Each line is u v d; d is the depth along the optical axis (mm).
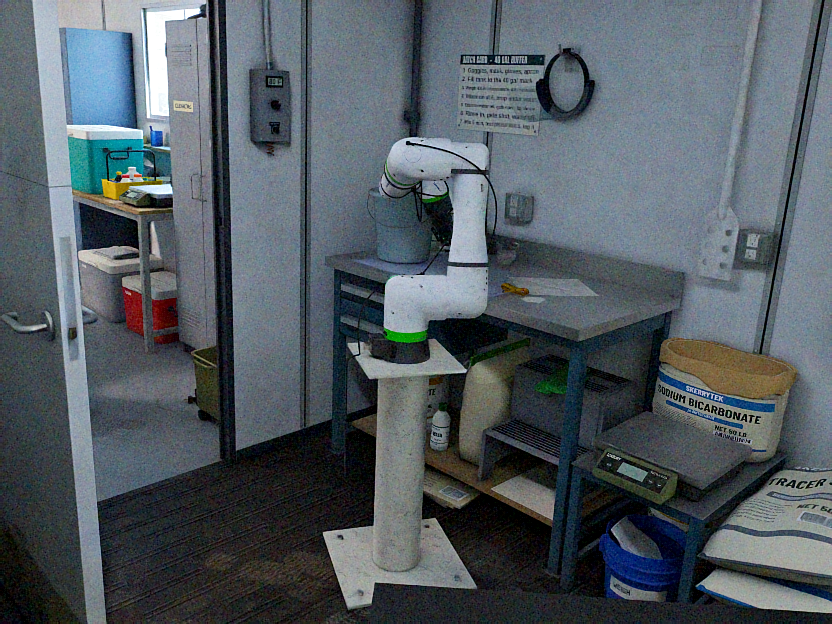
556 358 2935
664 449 2274
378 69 3250
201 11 3745
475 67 3153
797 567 1903
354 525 2761
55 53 1442
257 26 2809
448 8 3208
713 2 2433
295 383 3325
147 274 4274
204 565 2495
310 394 3400
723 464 2196
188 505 2843
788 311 2425
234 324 3036
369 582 2426
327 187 3203
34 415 1805
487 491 2791
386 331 2304
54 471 1761
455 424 3324
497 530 2770
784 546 1938
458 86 3239
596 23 2735
